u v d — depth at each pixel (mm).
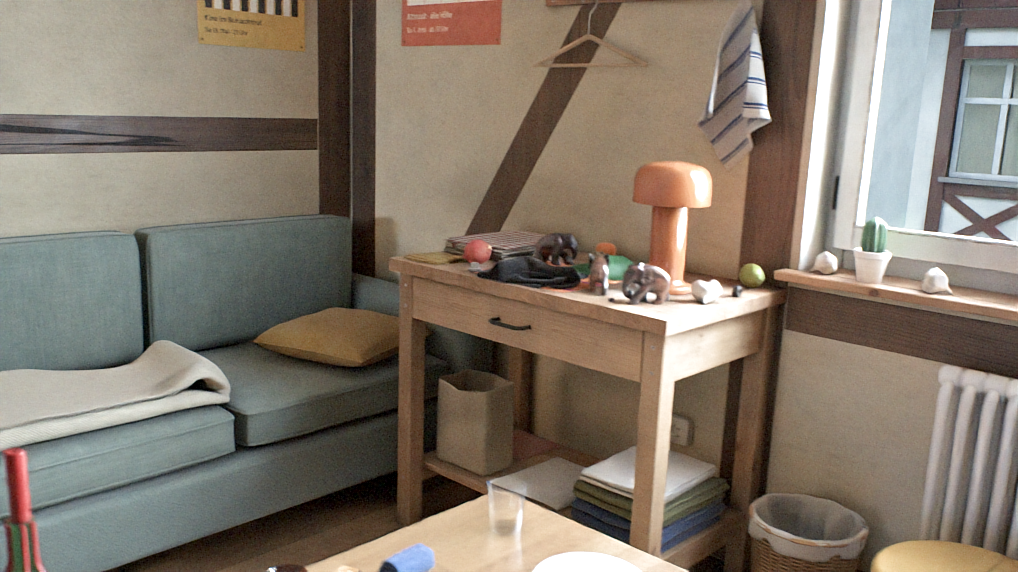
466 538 1727
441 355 3014
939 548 1872
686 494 2283
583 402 2888
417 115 3254
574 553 1645
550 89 2812
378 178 3453
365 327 2817
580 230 2805
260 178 3276
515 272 2304
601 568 1617
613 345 2094
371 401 2731
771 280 2380
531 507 1870
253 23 3149
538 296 2202
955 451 1991
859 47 2240
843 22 2264
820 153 2298
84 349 2595
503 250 2580
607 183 2710
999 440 2046
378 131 3416
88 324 2592
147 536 2254
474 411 2598
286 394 2544
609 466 2354
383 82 3359
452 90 3113
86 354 2603
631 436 2772
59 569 2105
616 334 2083
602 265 2184
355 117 3499
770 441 2445
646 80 2568
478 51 3005
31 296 2467
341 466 2673
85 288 2566
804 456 2383
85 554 2144
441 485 3031
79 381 2437
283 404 2502
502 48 2929
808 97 2248
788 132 2295
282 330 2821
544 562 1609
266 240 2969
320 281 3159
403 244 3402
